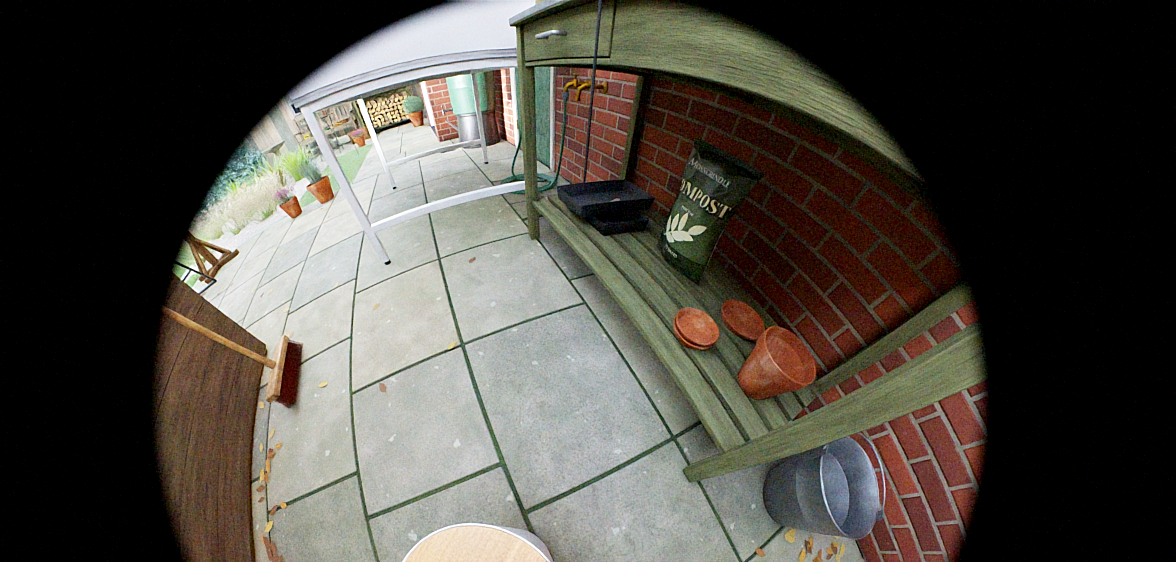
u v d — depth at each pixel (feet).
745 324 2.160
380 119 9.881
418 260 3.336
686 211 1.871
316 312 2.890
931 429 1.063
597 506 2.073
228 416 1.707
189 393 1.240
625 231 2.670
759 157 1.554
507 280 3.144
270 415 2.177
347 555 1.707
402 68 1.257
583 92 2.828
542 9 0.774
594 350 2.726
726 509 2.082
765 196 1.740
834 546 1.872
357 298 2.995
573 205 2.483
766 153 1.475
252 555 1.472
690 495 2.132
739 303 2.228
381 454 2.133
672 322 2.107
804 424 0.945
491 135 6.044
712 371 1.918
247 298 3.124
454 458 2.176
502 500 2.053
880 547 1.589
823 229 1.425
